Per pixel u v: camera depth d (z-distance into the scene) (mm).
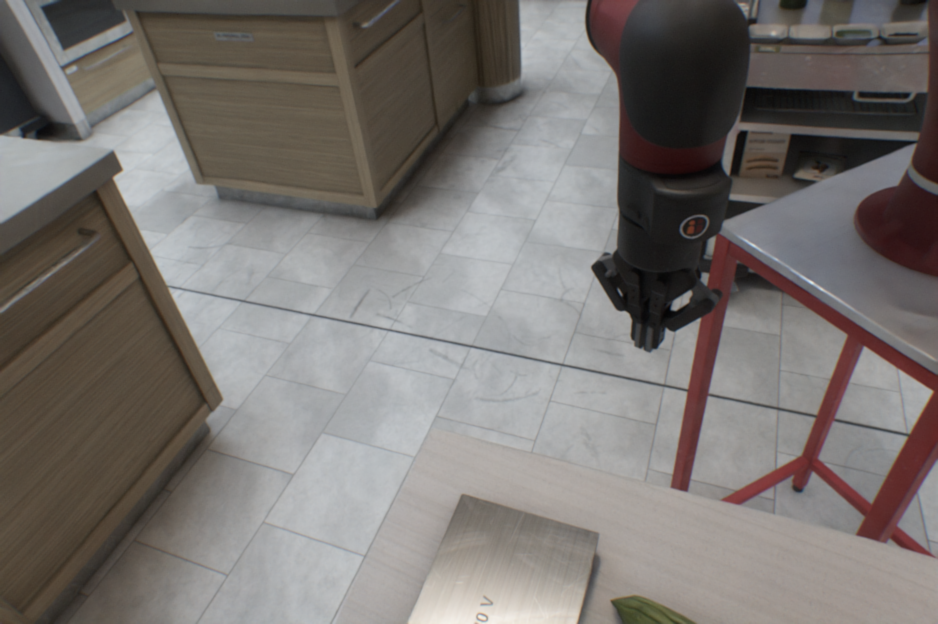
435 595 561
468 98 3513
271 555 1646
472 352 2114
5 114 3463
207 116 2696
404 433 1892
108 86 3817
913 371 734
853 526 1553
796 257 856
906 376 1869
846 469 1666
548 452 1793
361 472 1806
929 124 781
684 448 1236
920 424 751
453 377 2039
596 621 558
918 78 1517
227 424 1990
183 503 1791
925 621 540
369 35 2417
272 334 2282
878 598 553
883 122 1738
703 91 478
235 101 2590
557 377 1996
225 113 2649
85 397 1502
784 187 1955
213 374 2161
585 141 3106
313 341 2233
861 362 1922
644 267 598
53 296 1387
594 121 3250
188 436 1824
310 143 2585
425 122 2979
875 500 852
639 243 586
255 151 2722
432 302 2325
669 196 514
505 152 3107
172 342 1723
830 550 585
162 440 1748
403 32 2632
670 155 516
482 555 584
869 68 1535
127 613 1573
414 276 2451
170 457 1772
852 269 828
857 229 881
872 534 880
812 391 1861
